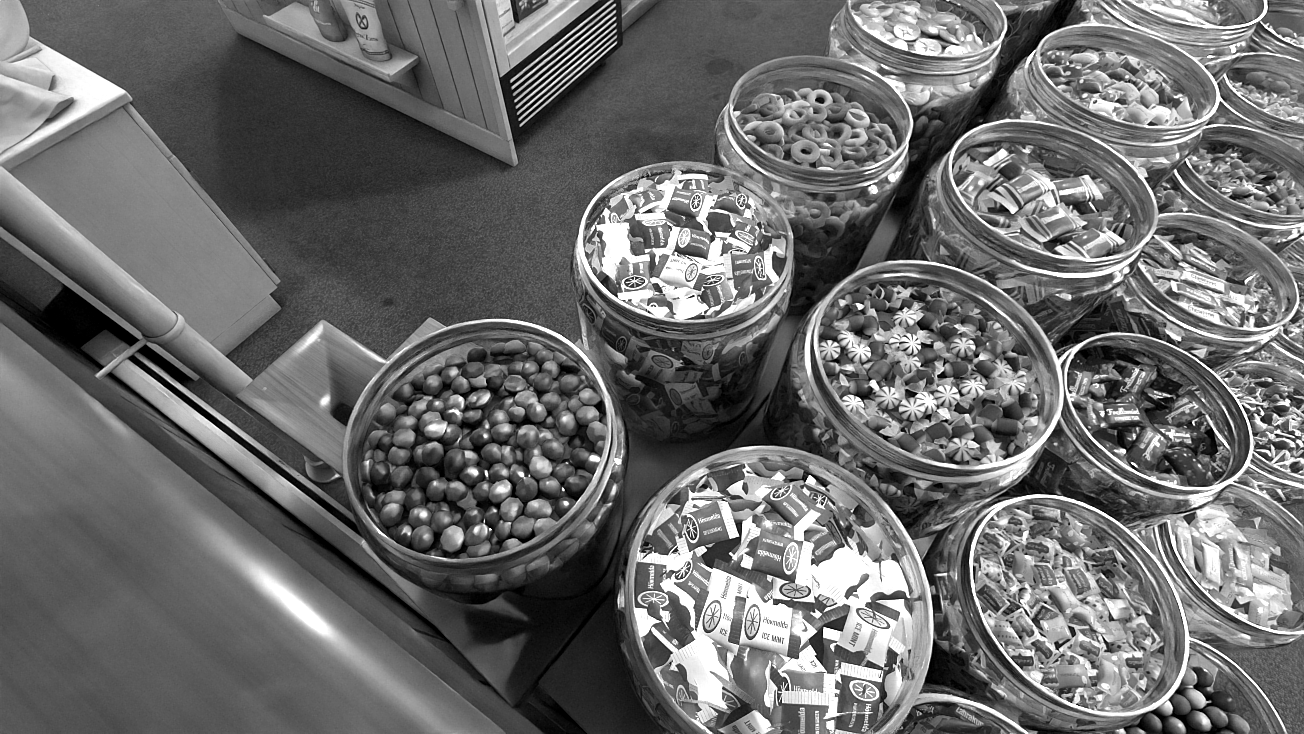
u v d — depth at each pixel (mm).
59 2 2595
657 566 441
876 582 423
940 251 626
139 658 88
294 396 1088
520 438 487
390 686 88
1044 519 668
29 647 89
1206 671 776
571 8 1987
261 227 1936
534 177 2076
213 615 91
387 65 1904
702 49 2487
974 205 631
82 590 93
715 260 552
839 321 583
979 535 663
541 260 1882
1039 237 601
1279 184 940
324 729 84
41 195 1165
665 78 2380
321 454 1031
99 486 101
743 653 410
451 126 2127
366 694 86
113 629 90
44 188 1164
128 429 111
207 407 1413
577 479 474
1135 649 604
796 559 429
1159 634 607
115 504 100
